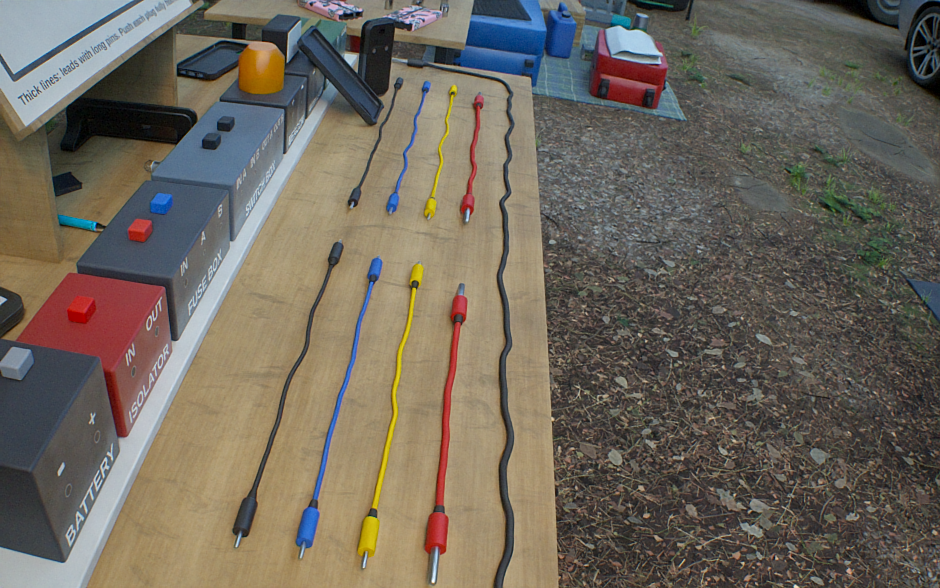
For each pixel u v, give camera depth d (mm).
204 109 1086
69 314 539
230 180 753
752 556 1491
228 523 519
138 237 640
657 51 3505
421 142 1083
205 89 1150
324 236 844
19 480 403
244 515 513
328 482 565
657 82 3525
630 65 3500
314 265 796
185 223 677
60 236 726
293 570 496
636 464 1672
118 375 519
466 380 683
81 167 901
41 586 434
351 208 891
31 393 445
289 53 1037
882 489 1691
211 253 711
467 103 1234
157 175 746
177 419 591
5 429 418
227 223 751
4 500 416
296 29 1051
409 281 796
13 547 446
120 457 534
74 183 854
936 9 4967
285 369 660
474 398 665
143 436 555
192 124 946
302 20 1237
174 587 468
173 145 979
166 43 940
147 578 469
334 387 651
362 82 1144
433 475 586
